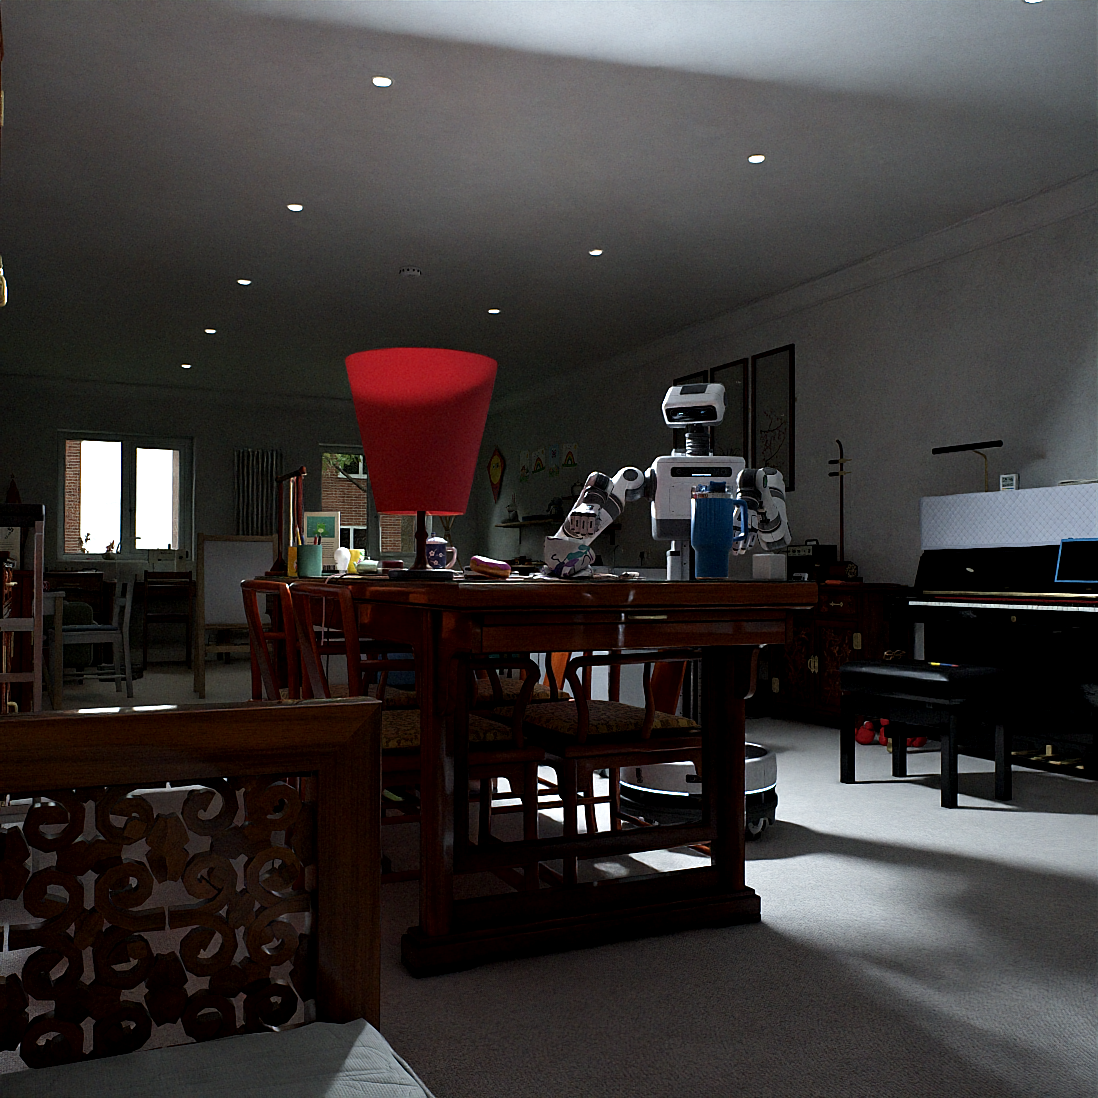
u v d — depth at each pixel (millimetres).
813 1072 1799
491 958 2327
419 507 2675
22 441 9580
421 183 4793
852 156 4467
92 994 923
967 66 3673
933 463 5577
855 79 3772
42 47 3562
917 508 5677
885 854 3204
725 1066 1820
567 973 2241
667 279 6341
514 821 3614
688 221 5297
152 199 5010
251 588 3147
